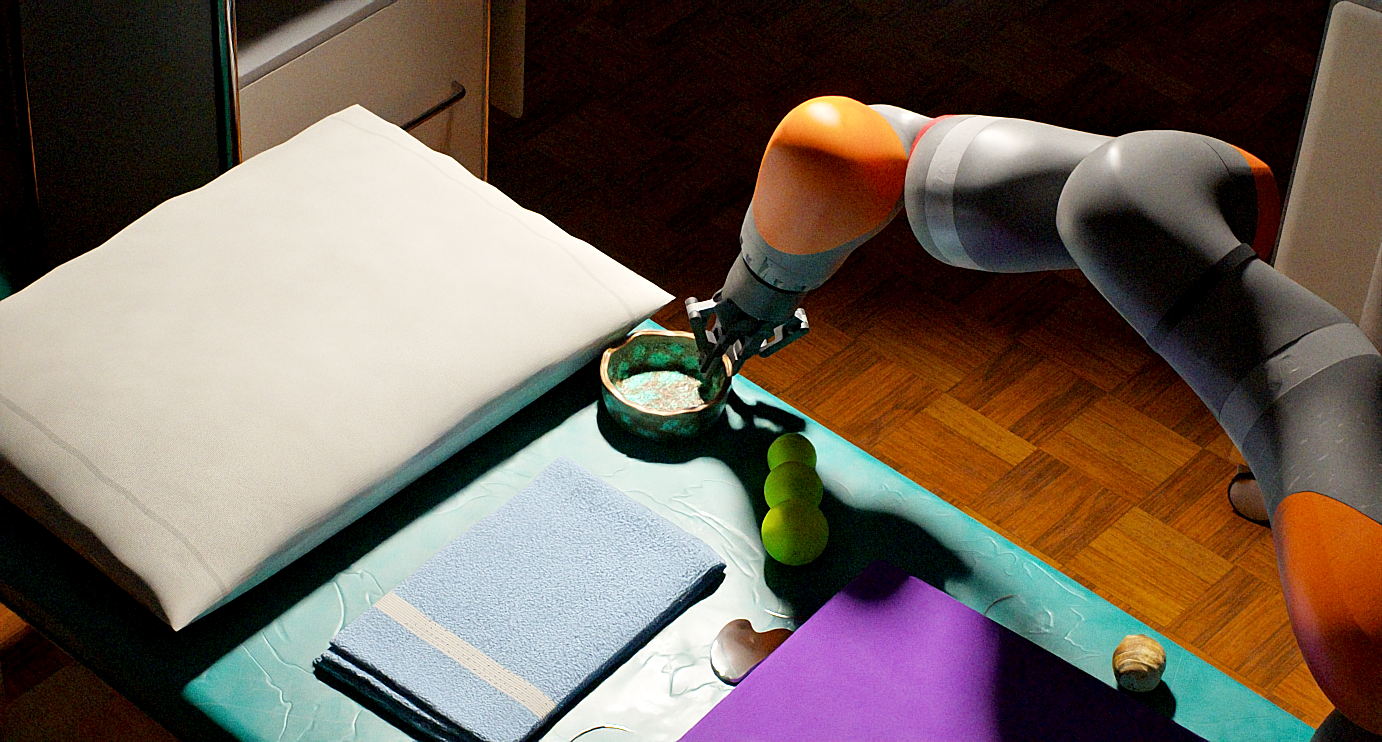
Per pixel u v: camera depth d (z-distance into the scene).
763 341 3.056
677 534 2.918
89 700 3.323
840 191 2.817
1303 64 4.699
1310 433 2.430
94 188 3.802
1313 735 2.566
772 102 4.552
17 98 3.806
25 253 4.198
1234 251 2.496
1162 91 4.626
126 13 3.567
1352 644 2.339
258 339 2.954
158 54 3.565
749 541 2.955
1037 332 4.187
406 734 2.746
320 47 3.592
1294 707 3.688
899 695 2.732
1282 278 2.502
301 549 2.854
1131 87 4.629
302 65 3.582
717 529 2.965
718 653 2.834
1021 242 2.686
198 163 3.621
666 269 4.246
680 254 4.272
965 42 4.695
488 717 2.737
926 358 4.134
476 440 3.041
